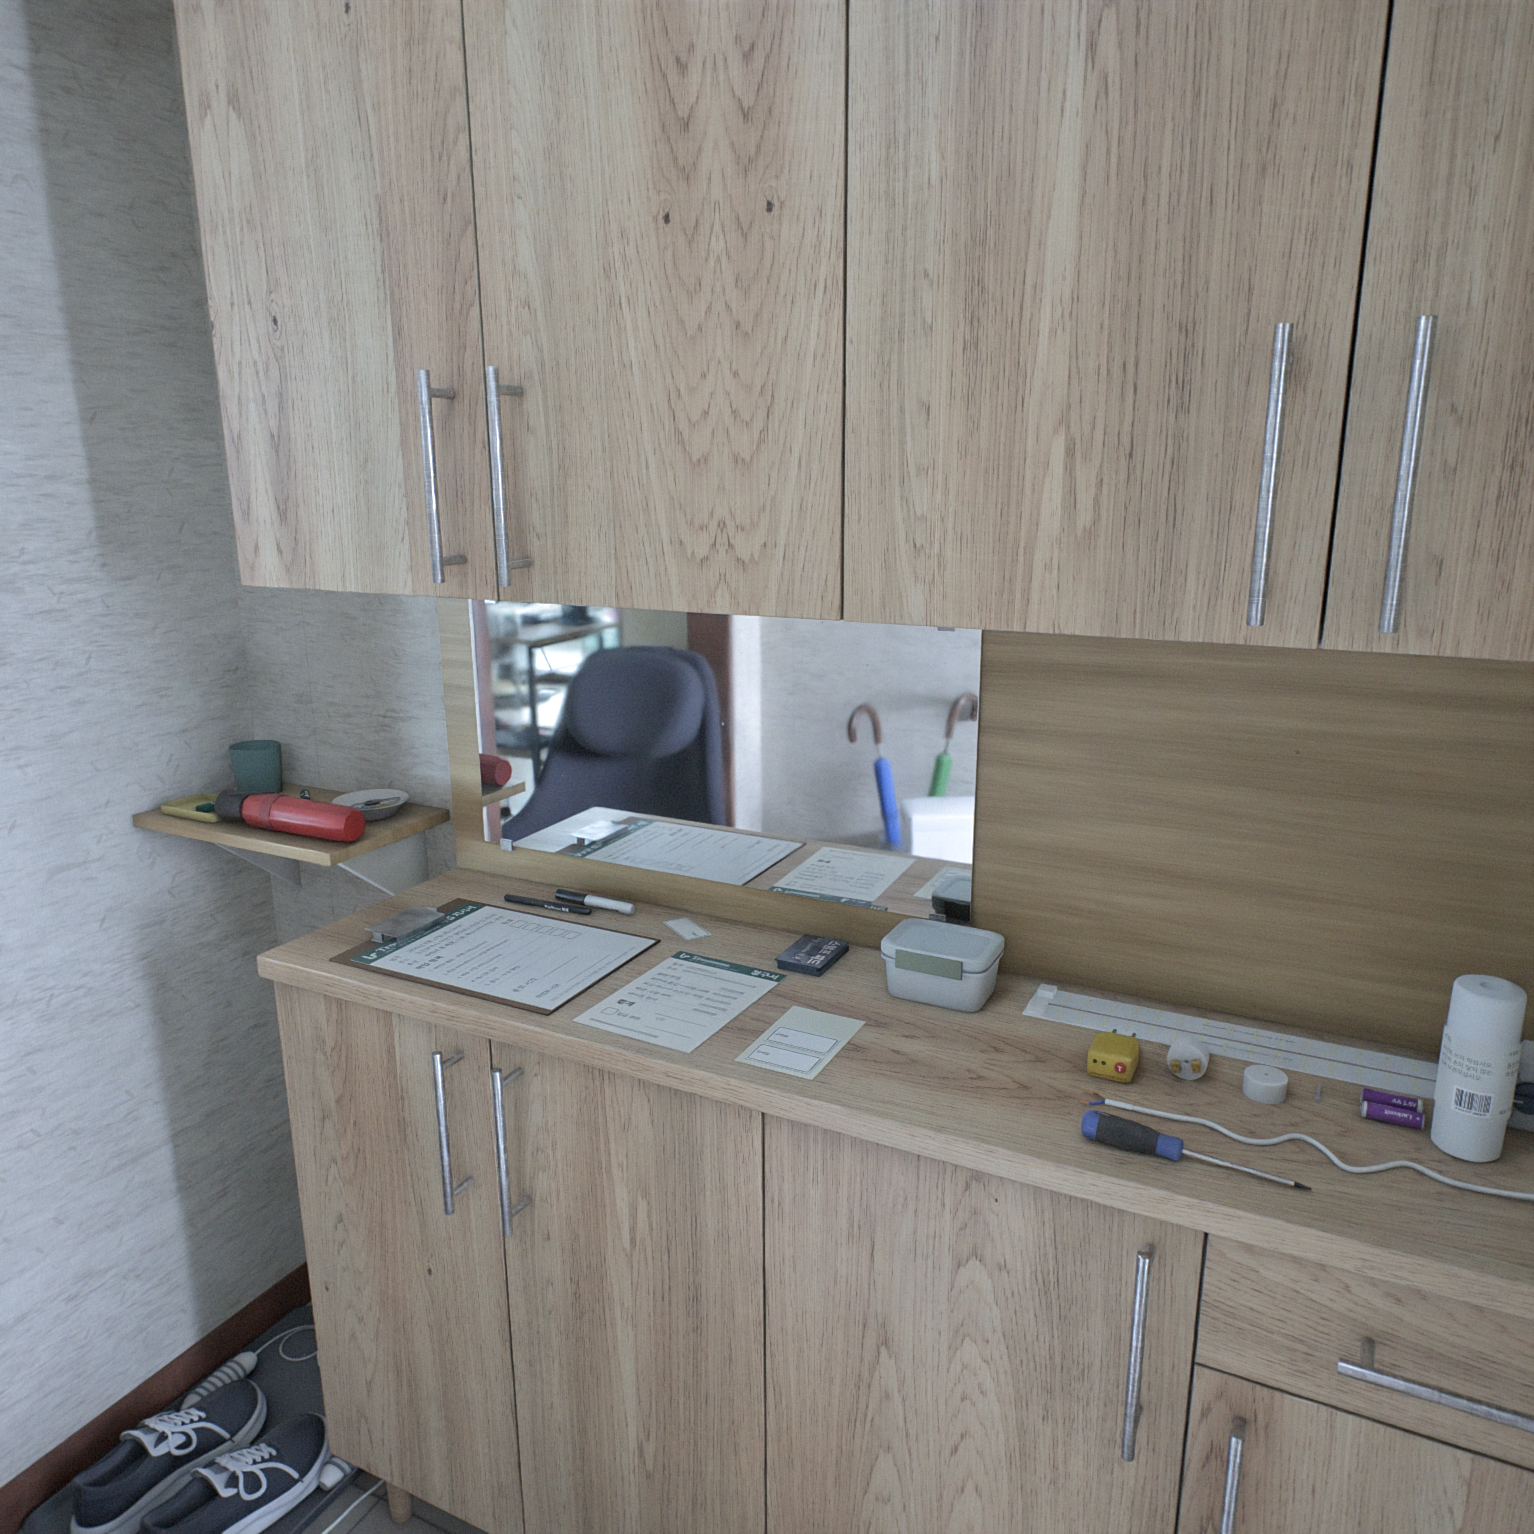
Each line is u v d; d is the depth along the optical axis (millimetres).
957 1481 1145
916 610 985
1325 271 797
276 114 1177
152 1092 1816
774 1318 1206
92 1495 1629
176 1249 1886
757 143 958
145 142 1642
